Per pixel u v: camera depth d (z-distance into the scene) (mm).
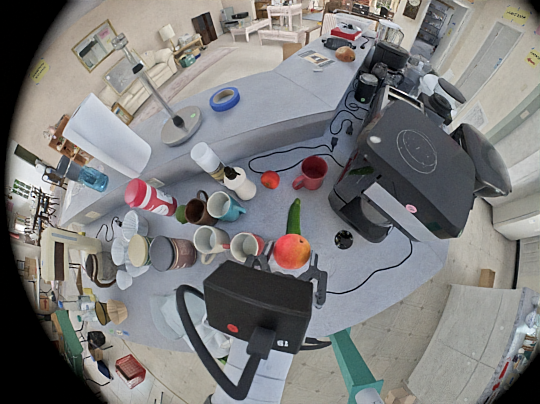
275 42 2937
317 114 460
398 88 789
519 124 619
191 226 483
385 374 730
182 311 53
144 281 384
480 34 901
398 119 230
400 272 419
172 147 418
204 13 2476
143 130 464
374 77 607
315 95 488
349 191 322
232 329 69
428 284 1095
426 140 214
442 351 579
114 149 264
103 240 423
